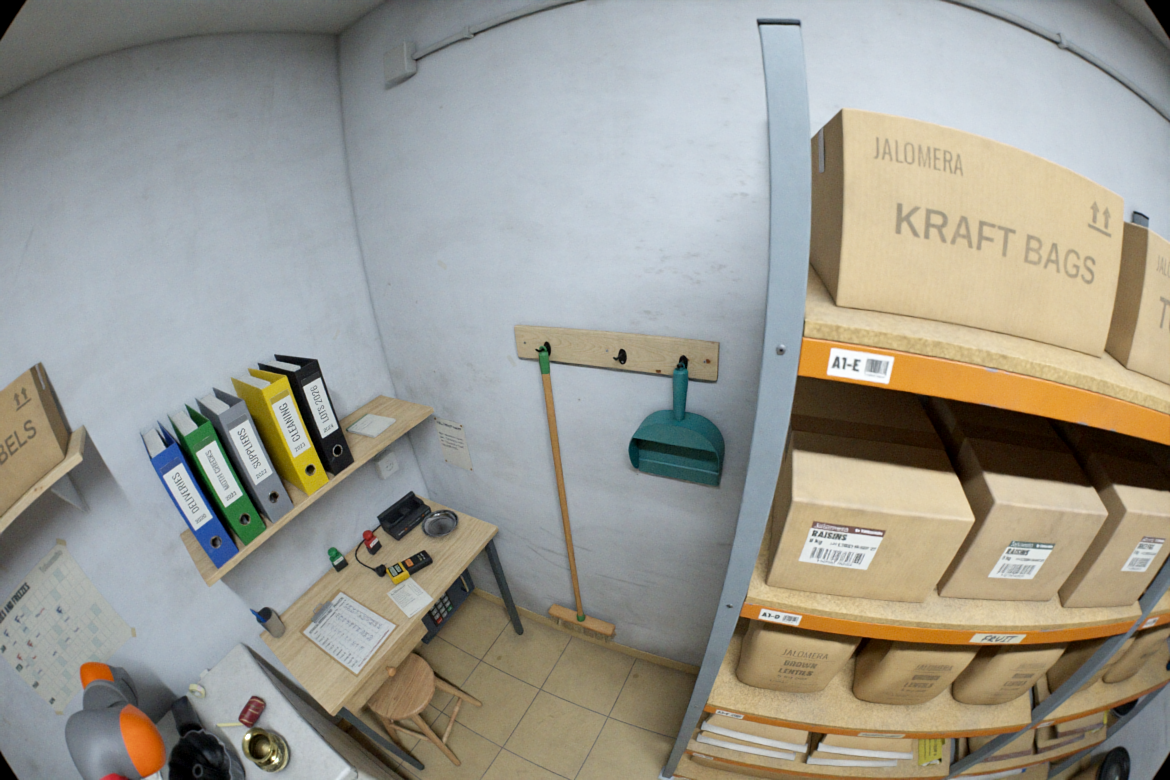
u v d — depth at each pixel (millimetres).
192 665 717
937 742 617
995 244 257
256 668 793
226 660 784
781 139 272
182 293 735
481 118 879
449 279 1156
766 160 679
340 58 938
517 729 1379
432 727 1362
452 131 927
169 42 405
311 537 1217
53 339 383
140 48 331
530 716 1436
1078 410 211
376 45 872
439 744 1155
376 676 971
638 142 769
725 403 958
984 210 249
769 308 344
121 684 320
